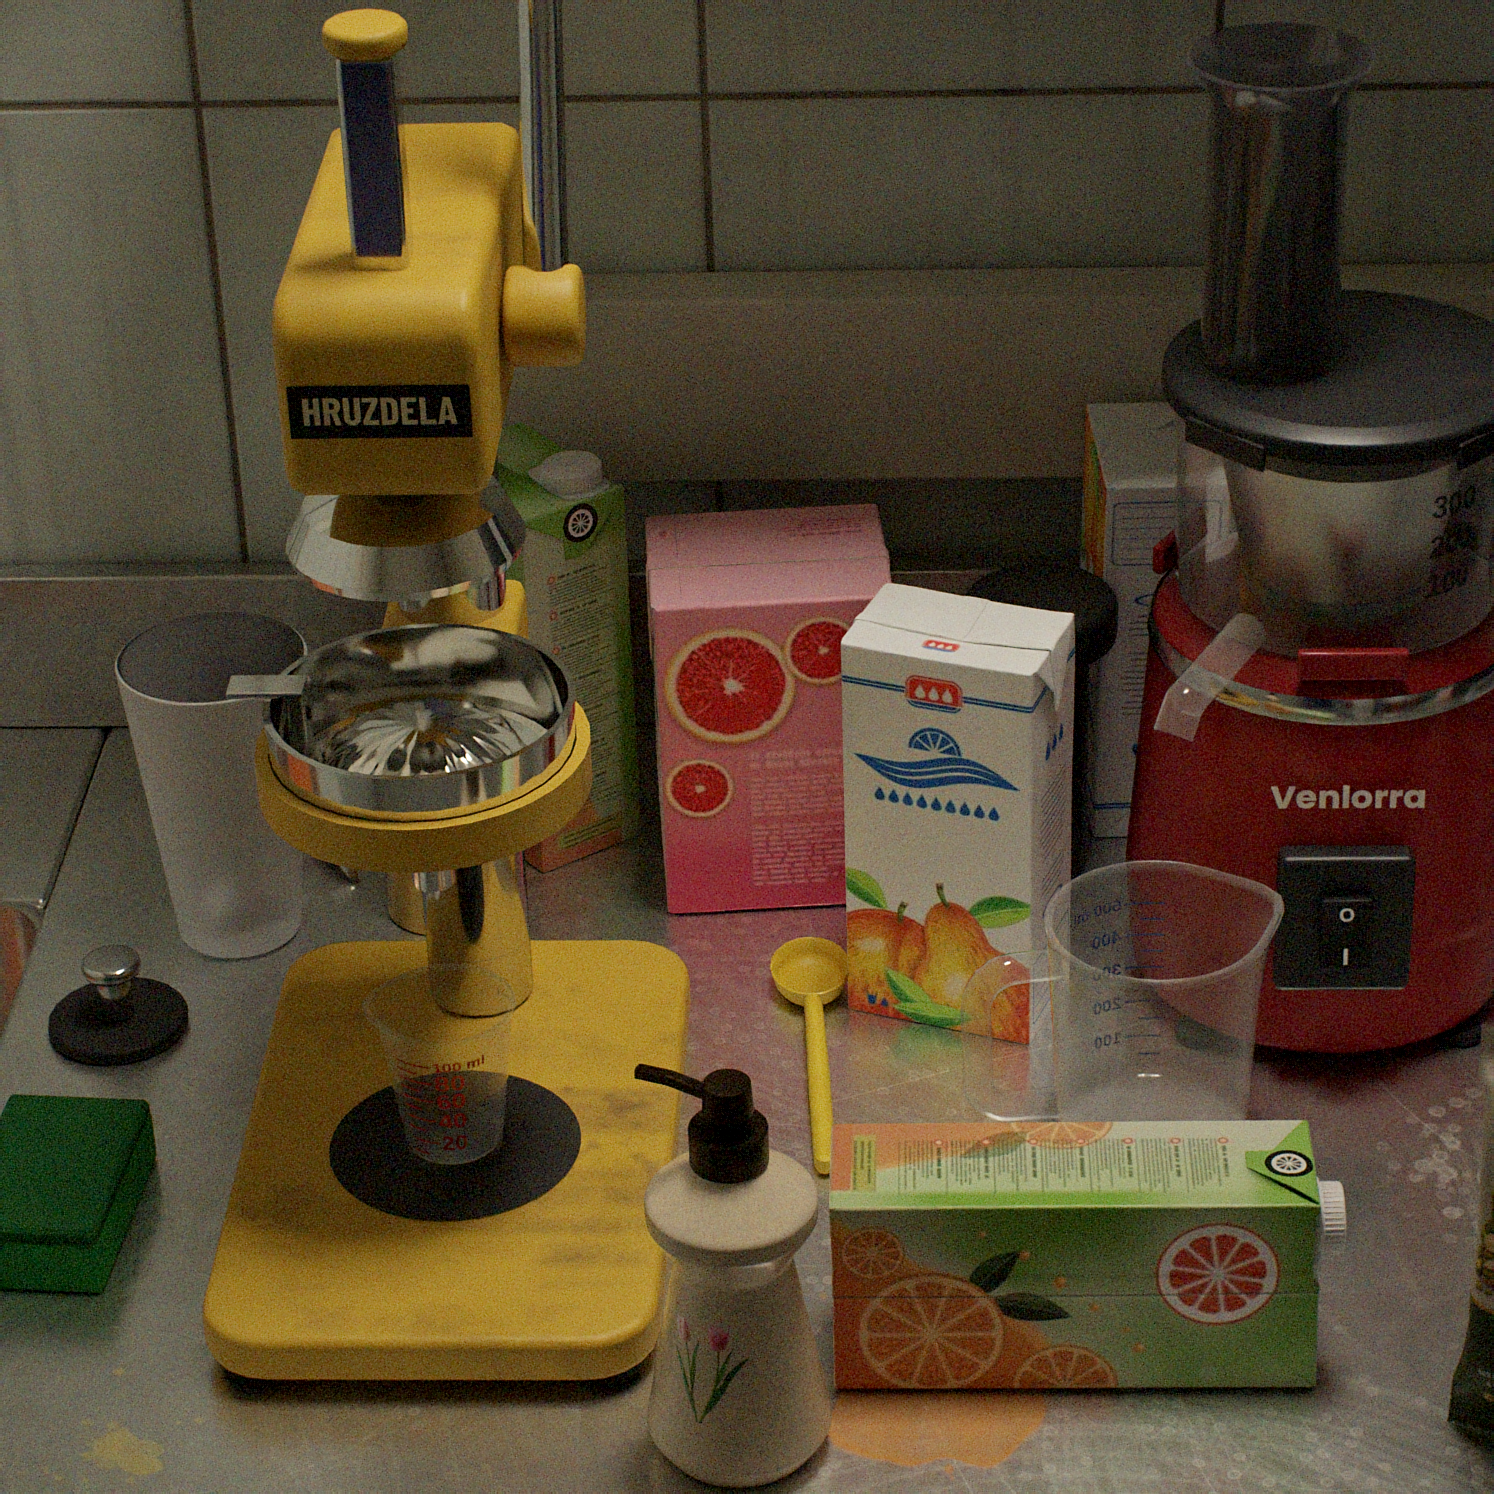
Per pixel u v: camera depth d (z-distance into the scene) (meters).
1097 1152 1.621
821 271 1.997
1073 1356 1.625
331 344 1.513
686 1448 1.580
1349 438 1.679
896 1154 1.625
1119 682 1.956
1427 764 1.754
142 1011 1.884
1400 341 1.754
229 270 2.018
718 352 1.985
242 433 2.063
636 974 1.856
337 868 2.001
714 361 1.987
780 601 1.870
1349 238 1.983
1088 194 1.978
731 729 1.899
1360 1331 1.663
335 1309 1.649
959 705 1.772
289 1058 1.806
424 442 1.531
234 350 2.040
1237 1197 1.591
